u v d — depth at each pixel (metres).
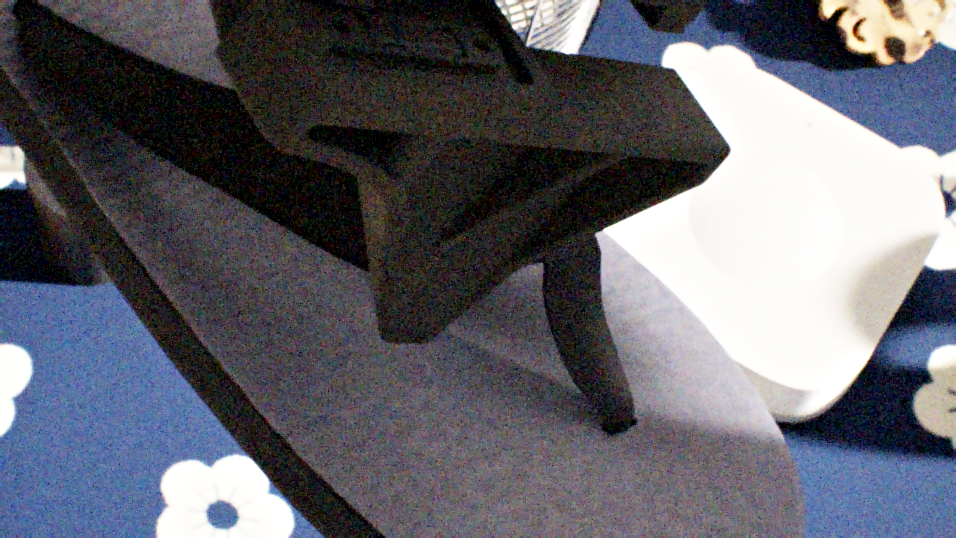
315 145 0.353
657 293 0.516
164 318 0.475
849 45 0.785
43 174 0.500
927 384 0.739
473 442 0.469
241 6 0.466
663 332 0.508
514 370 0.487
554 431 0.478
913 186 0.743
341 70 0.343
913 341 0.746
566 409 0.483
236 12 0.467
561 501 0.466
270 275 0.484
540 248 0.442
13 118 0.505
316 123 0.348
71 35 0.501
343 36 0.350
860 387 0.736
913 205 0.740
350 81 0.344
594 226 0.434
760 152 0.741
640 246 0.719
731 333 0.709
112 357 0.706
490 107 0.368
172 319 0.473
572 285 0.474
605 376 0.479
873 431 0.729
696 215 0.727
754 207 0.728
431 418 0.470
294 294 0.482
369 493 0.452
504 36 0.381
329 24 0.350
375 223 0.411
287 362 0.468
